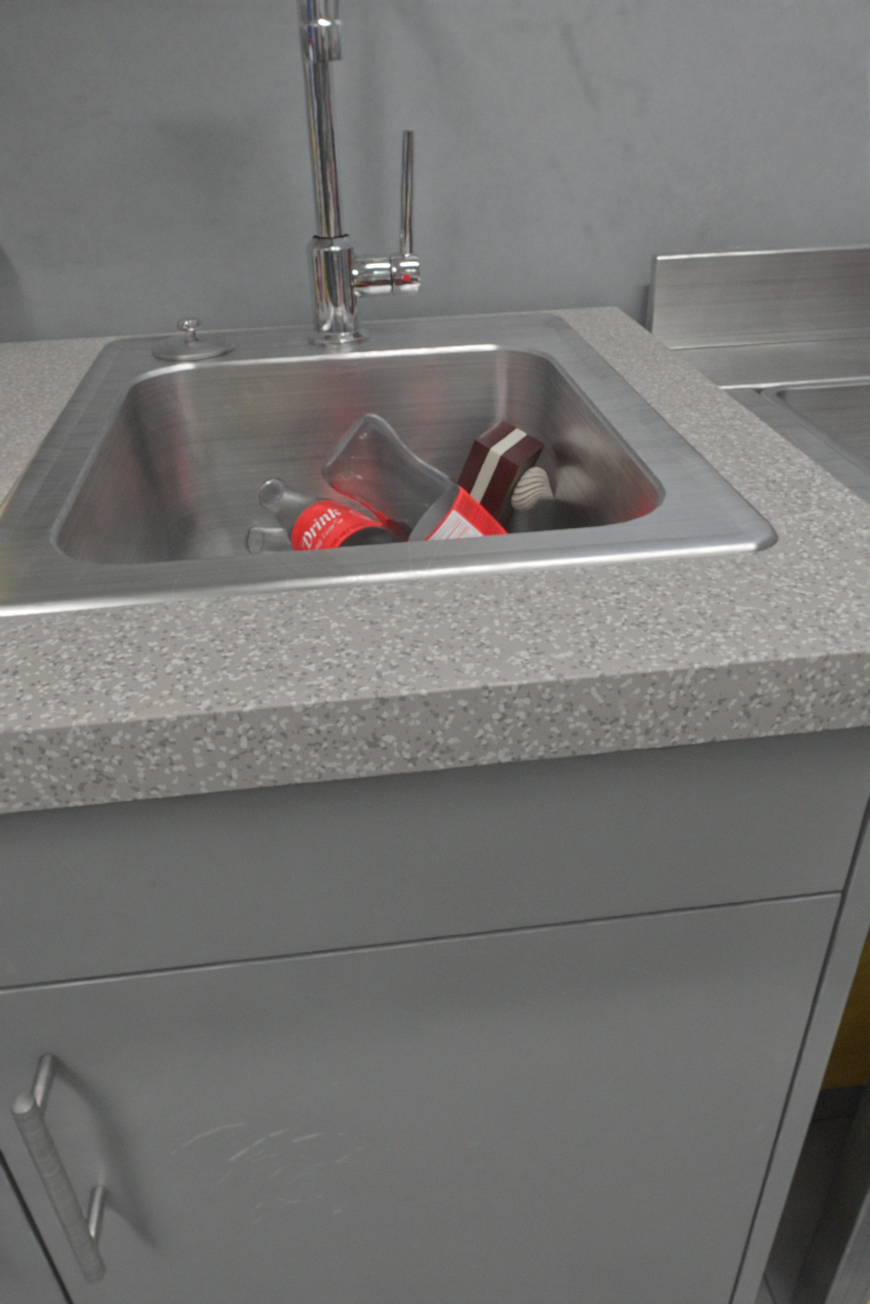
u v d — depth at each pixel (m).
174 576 0.451
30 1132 0.474
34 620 0.424
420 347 0.784
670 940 0.523
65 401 0.697
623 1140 0.621
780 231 0.897
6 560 0.471
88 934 0.469
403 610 0.422
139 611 0.428
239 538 0.834
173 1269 0.637
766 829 0.487
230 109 0.793
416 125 0.815
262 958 0.496
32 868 0.443
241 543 0.836
